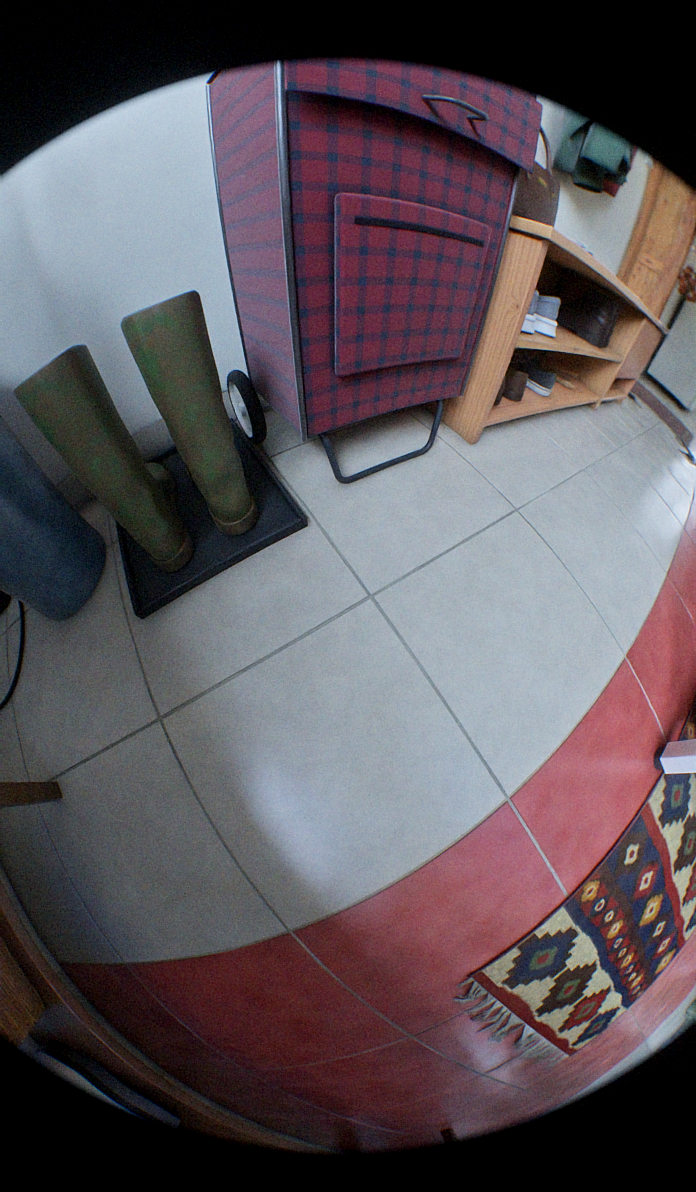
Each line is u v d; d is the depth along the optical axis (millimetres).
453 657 377
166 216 139
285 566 425
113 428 210
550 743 328
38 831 245
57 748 308
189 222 167
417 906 251
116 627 387
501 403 530
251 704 353
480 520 463
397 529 451
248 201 110
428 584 416
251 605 402
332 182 84
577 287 416
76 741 317
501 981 171
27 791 219
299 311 209
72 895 209
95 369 165
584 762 312
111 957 167
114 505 270
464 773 320
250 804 306
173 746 329
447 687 362
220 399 258
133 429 445
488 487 494
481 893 252
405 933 234
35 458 337
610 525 479
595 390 644
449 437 548
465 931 228
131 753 320
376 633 389
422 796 311
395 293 213
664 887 176
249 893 257
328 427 369
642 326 338
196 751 328
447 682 364
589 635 386
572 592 415
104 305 219
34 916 159
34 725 317
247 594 408
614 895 205
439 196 106
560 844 268
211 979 184
